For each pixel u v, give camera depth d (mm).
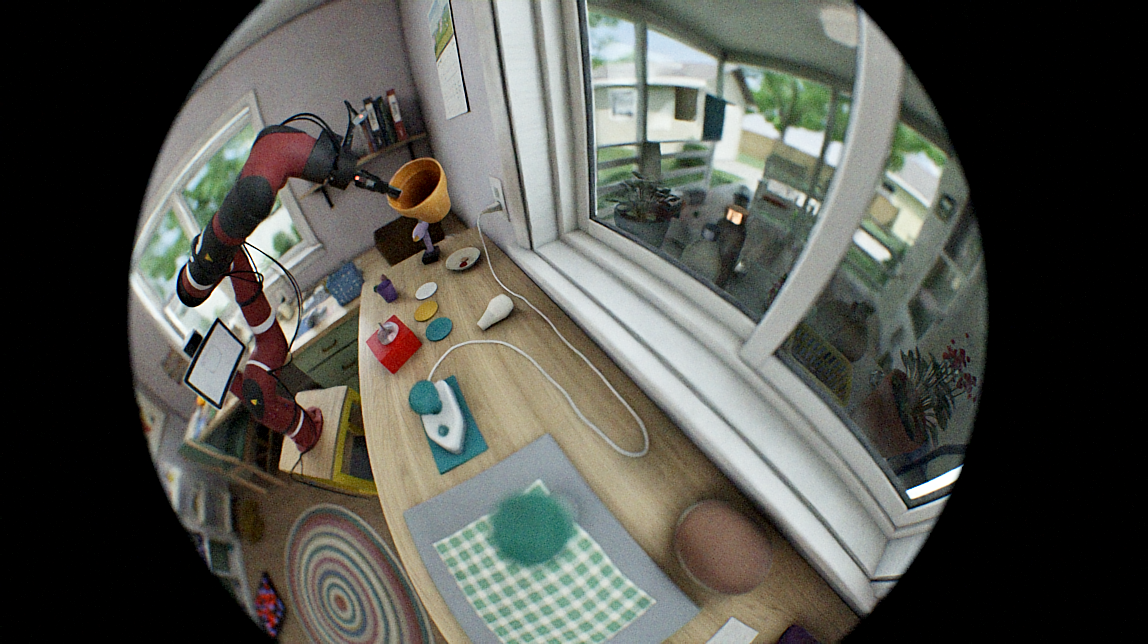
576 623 166
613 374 473
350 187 1001
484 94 370
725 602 144
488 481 339
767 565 136
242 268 278
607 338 387
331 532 682
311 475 456
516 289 673
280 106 398
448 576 218
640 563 228
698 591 176
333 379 993
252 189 129
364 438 940
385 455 372
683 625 133
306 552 507
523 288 673
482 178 641
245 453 560
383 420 426
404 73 761
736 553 164
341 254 1186
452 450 370
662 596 180
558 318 587
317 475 462
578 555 249
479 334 574
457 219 1353
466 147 627
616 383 459
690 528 220
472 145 575
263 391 359
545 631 157
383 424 420
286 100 404
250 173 120
